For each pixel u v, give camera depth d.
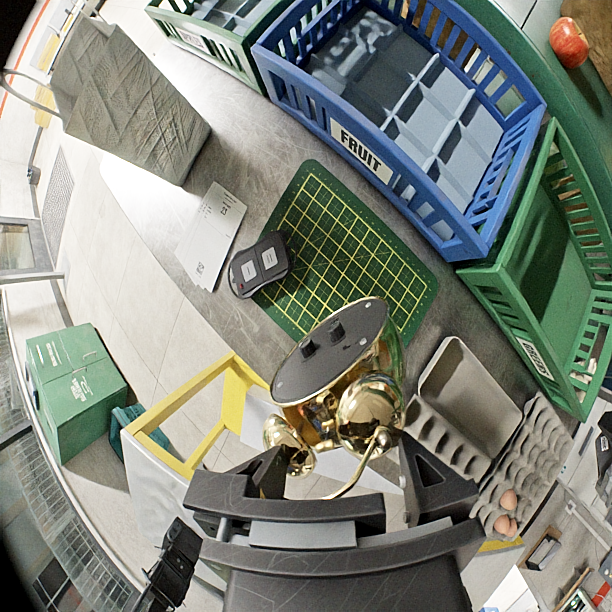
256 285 0.350
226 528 0.065
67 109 0.096
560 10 0.178
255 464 0.106
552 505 1.241
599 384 0.291
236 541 0.064
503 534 0.430
